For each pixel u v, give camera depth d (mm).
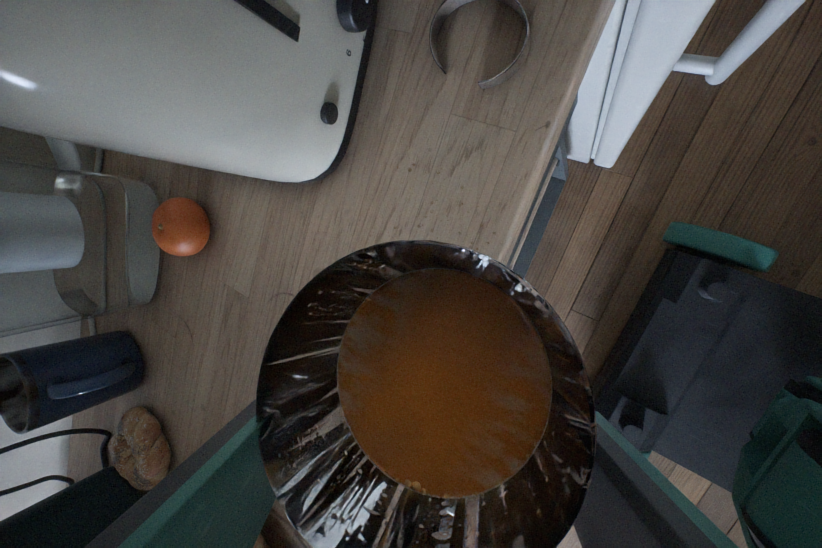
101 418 469
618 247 974
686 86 875
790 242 828
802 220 815
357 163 261
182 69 146
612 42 339
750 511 429
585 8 190
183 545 52
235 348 341
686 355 775
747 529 448
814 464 380
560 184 896
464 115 224
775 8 282
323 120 220
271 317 316
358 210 265
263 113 185
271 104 186
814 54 779
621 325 992
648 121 914
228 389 353
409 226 249
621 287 982
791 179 815
